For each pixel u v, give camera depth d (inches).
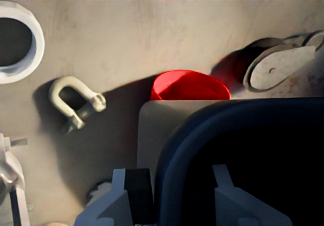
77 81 16.27
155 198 5.40
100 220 4.66
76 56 15.95
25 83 16.40
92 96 16.70
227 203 4.59
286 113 4.35
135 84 17.48
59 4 14.31
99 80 16.98
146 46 16.22
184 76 17.45
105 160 20.60
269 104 4.24
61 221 23.66
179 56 16.87
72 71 16.41
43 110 17.56
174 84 17.72
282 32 16.98
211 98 17.03
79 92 16.55
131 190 5.19
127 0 14.68
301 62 16.99
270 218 4.00
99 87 17.24
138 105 18.37
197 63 17.30
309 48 16.53
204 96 17.38
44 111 17.61
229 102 4.92
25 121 17.81
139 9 15.02
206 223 5.09
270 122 4.56
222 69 17.79
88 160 20.36
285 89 19.39
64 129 17.60
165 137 6.59
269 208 4.15
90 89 17.22
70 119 17.19
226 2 15.49
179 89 17.90
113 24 15.26
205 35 16.37
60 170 20.50
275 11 16.18
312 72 18.93
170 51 16.61
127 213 5.29
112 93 17.60
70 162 20.22
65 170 20.57
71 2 14.34
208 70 17.69
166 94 18.06
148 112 8.62
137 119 18.98
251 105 4.26
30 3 14.09
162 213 4.67
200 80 17.22
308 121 4.52
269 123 4.60
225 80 18.28
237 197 4.47
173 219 4.81
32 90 16.71
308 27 17.04
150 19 15.40
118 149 20.20
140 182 5.29
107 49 15.98
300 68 18.61
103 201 5.05
